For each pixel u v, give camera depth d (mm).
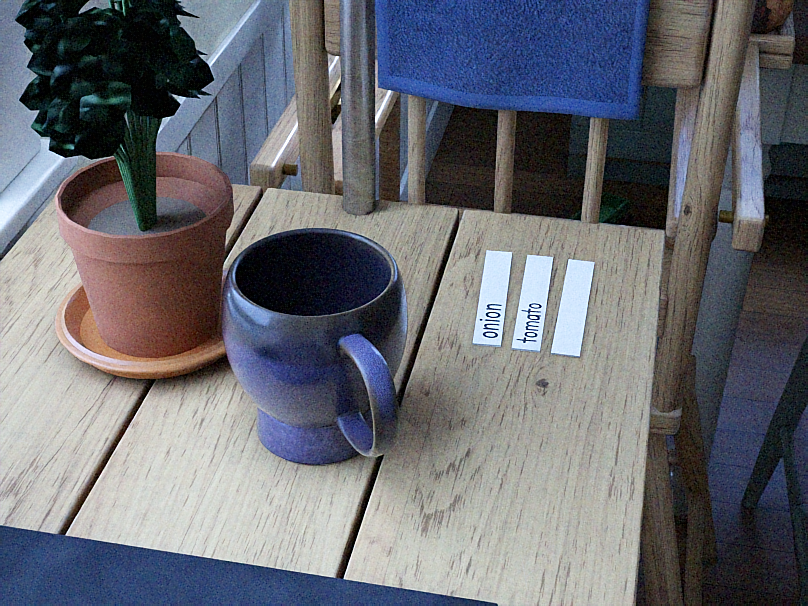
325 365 623
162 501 652
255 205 897
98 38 611
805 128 1518
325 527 638
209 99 1303
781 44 1277
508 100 986
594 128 1007
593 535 636
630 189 2659
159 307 715
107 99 605
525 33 959
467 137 2835
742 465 1980
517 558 623
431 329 773
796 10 1466
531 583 610
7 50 863
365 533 635
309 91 1031
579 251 845
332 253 690
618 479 669
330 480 666
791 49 1278
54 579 603
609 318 784
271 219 873
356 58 816
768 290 2365
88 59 606
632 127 2582
